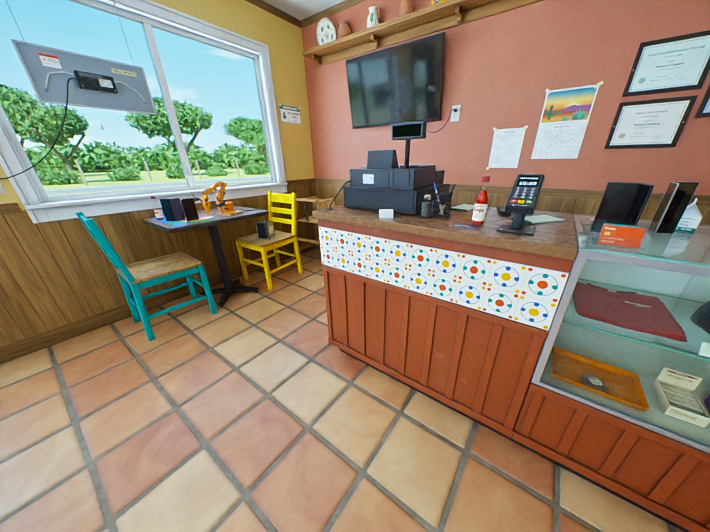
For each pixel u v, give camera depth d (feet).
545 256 2.458
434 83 6.740
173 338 5.876
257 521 2.870
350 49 7.963
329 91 8.970
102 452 3.571
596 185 5.789
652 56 4.729
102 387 4.601
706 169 4.826
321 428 3.861
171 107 6.557
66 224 5.466
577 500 3.015
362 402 4.264
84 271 5.852
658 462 2.528
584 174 5.844
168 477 3.284
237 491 3.135
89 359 5.261
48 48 4.757
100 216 5.857
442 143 7.388
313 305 7.136
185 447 3.620
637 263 2.113
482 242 2.701
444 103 7.009
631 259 2.126
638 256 2.095
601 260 2.244
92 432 3.836
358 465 3.398
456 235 2.839
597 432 2.770
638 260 2.103
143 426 3.918
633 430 2.526
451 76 6.700
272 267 9.725
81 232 5.672
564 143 5.859
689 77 4.574
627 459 2.686
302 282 8.502
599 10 4.923
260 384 4.636
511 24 5.703
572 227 2.940
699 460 2.310
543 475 3.256
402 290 3.626
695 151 4.829
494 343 3.092
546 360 2.813
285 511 2.950
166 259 6.411
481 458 3.462
